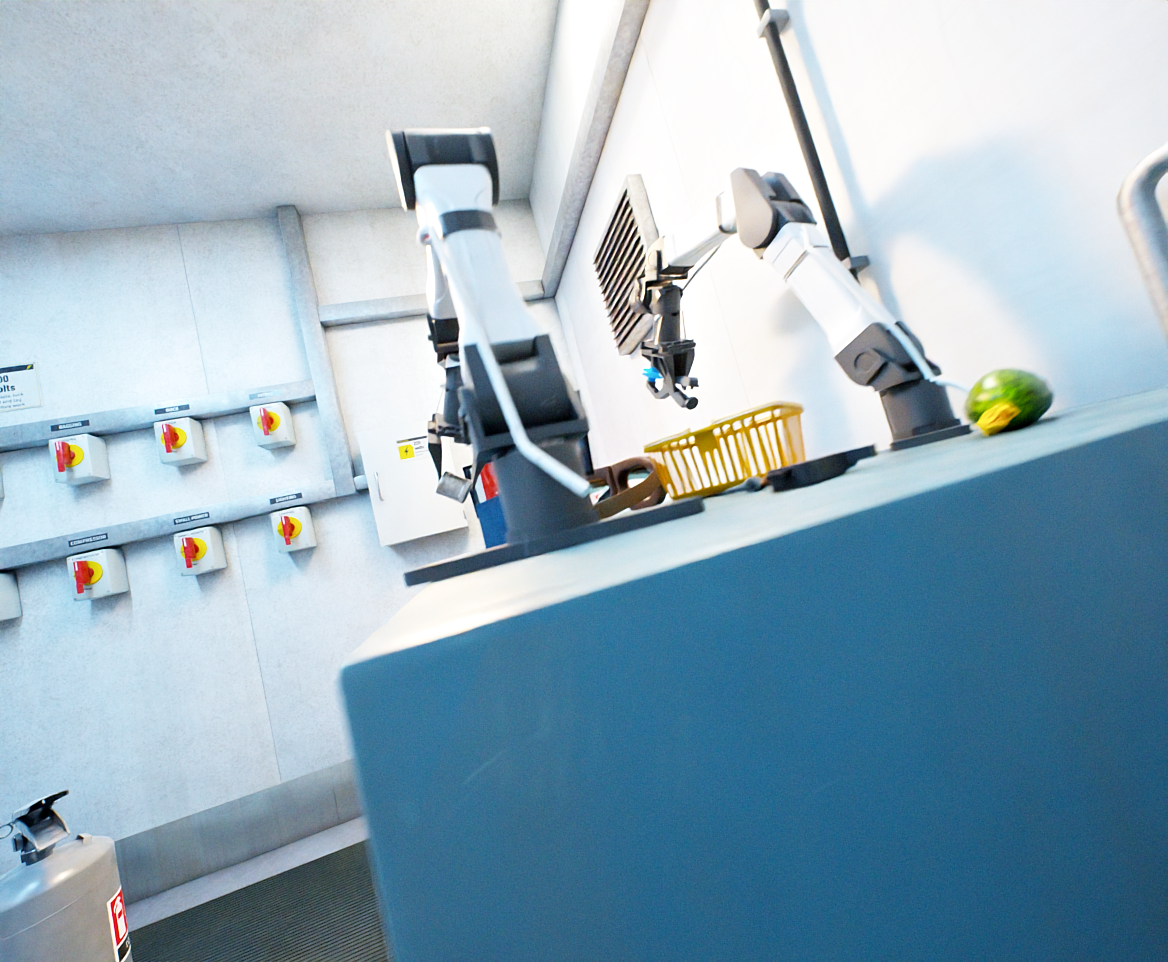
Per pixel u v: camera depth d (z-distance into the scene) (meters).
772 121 0.846
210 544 1.867
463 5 1.535
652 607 0.118
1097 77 0.457
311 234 2.227
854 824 0.122
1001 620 0.142
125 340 1.991
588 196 1.730
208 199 2.017
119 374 1.968
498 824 0.103
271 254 2.174
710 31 0.944
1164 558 0.161
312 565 2.024
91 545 1.799
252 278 2.140
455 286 0.334
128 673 1.827
